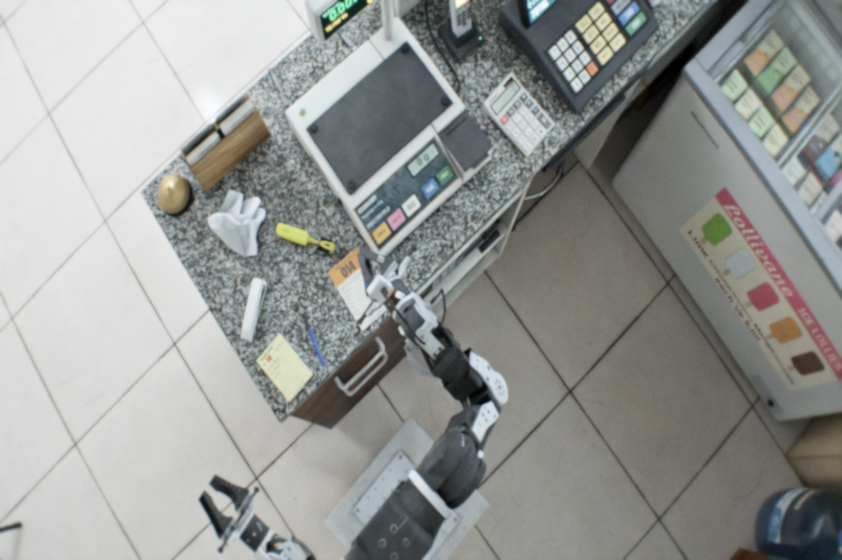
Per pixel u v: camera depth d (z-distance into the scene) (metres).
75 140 2.673
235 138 1.621
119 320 2.536
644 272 2.563
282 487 2.425
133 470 2.432
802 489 2.219
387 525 1.214
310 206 1.654
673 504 2.405
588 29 1.676
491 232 2.200
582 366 2.501
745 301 2.169
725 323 2.376
